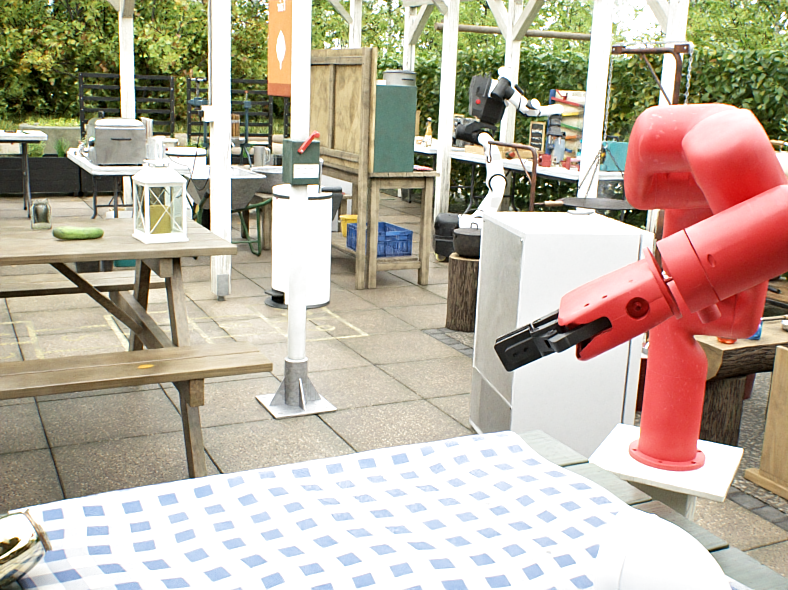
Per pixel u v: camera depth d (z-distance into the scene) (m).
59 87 20.143
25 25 20.217
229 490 1.255
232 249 3.098
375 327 4.972
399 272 6.444
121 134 5.567
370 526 1.183
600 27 6.078
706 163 0.866
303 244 3.558
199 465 2.972
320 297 5.355
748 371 3.369
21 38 19.817
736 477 3.206
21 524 0.997
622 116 7.273
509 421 3.101
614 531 0.906
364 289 5.873
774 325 3.625
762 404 3.982
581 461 1.423
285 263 5.269
